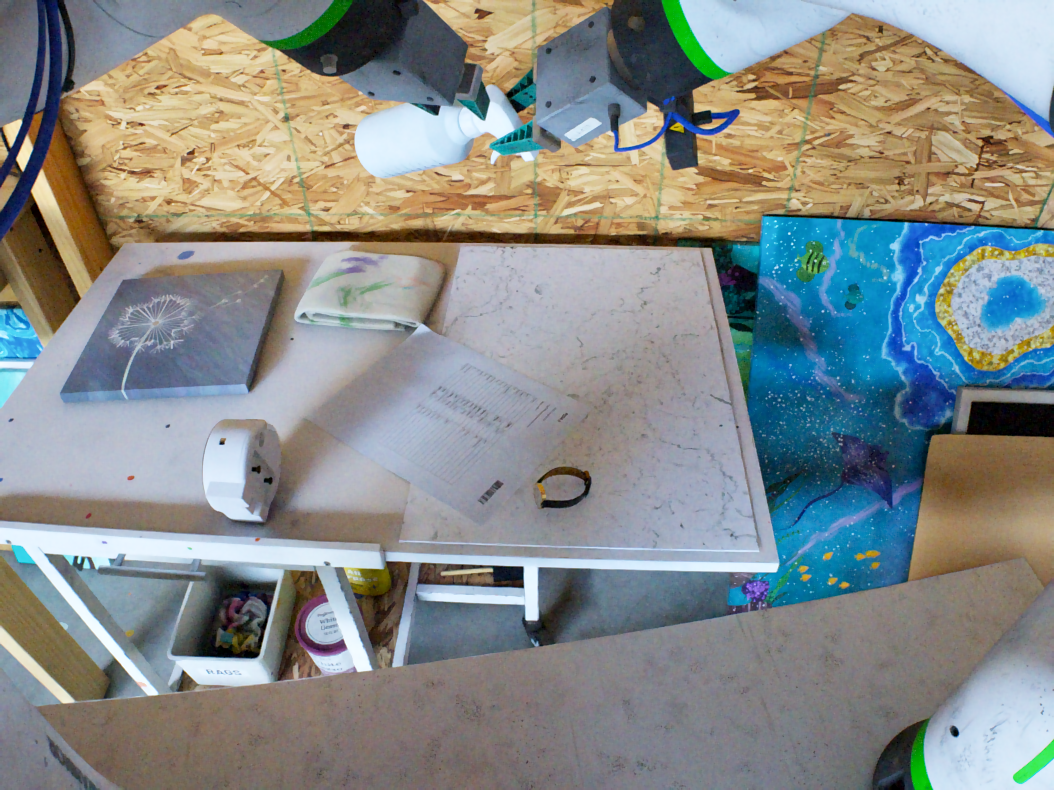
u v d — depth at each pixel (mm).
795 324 1234
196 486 845
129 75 1080
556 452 877
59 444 892
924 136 1093
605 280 1120
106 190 1221
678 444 883
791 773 632
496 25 1019
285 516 815
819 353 1245
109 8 405
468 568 1469
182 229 1271
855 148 1115
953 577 771
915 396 1257
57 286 1291
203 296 1079
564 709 680
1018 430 1235
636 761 644
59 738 223
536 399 939
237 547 770
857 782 623
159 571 859
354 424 914
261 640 1338
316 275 1115
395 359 999
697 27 555
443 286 1117
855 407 1267
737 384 959
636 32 585
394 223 1250
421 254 1179
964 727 491
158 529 801
